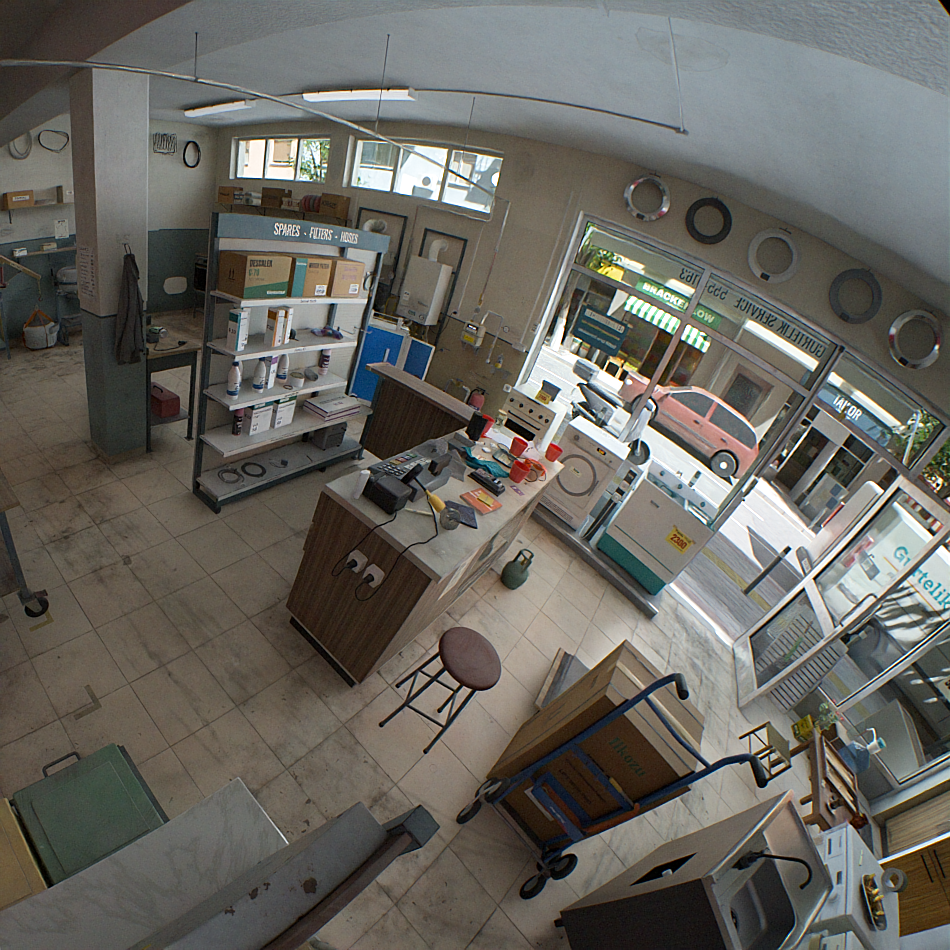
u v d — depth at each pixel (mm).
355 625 1973
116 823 1162
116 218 2222
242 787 785
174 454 3694
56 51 1521
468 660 1578
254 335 2585
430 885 1474
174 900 642
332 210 4110
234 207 5569
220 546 2915
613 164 1666
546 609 2555
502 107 1742
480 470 1934
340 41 1530
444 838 1612
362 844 336
